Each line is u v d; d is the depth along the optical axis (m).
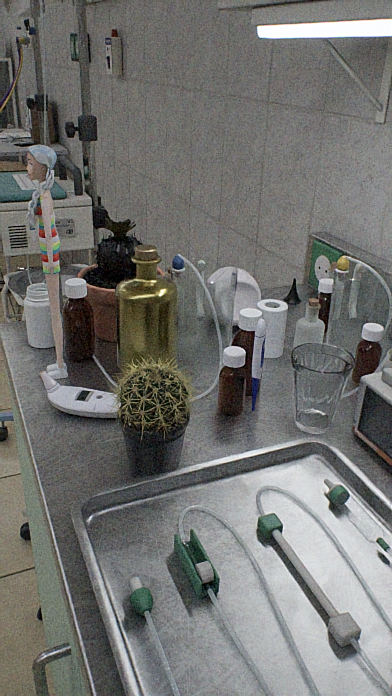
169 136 1.704
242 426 0.663
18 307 2.817
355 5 0.547
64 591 0.458
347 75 0.933
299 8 0.628
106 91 2.250
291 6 0.641
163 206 1.848
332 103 0.979
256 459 0.584
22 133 3.563
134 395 0.538
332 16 0.580
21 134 3.520
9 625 1.416
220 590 0.455
